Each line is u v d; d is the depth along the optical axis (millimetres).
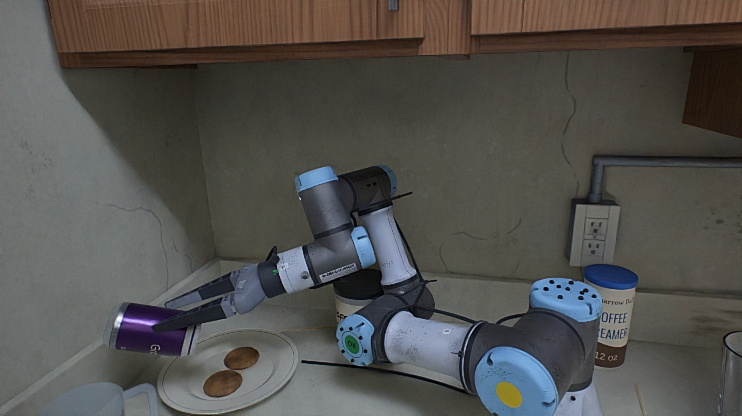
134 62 598
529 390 469
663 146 752
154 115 813
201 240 967
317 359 805
